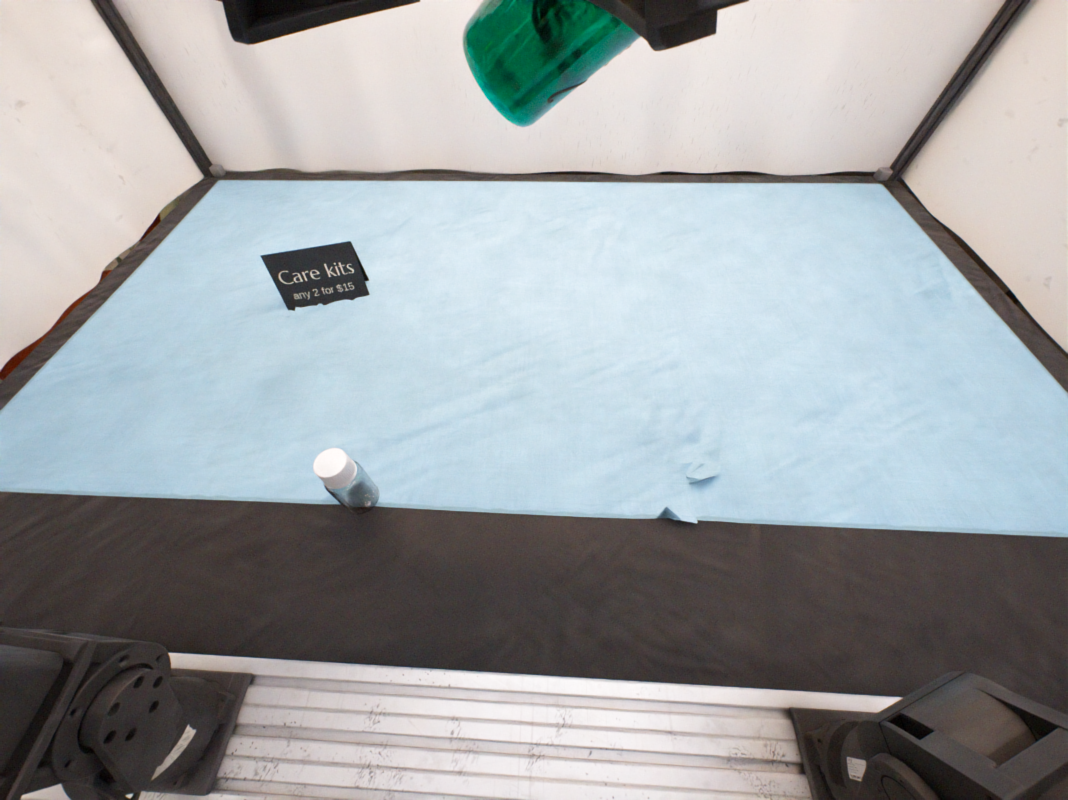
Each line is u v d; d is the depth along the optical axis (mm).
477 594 377
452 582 384
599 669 342
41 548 410
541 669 343
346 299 610
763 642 351
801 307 587
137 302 622
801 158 778
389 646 355
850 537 400
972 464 441
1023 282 585
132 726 219
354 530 414
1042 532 398
